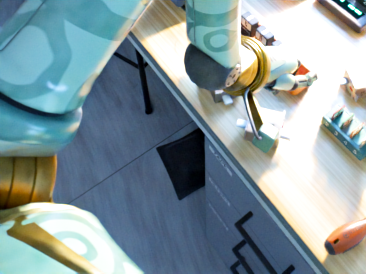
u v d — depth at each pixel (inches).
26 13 10.44
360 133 27.32
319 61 31.80
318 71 31.23
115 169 63.04
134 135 66.43
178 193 60.23
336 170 26.61
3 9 82.83
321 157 27.13
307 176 26.36
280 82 21.69
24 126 9.97
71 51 10.30
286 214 24.95
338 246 23.09
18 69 9.99
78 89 10.72
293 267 34.42
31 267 8.00
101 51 10.76
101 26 10.49
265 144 17.75
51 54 10.16
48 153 11.32
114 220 58.59
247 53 19.24
